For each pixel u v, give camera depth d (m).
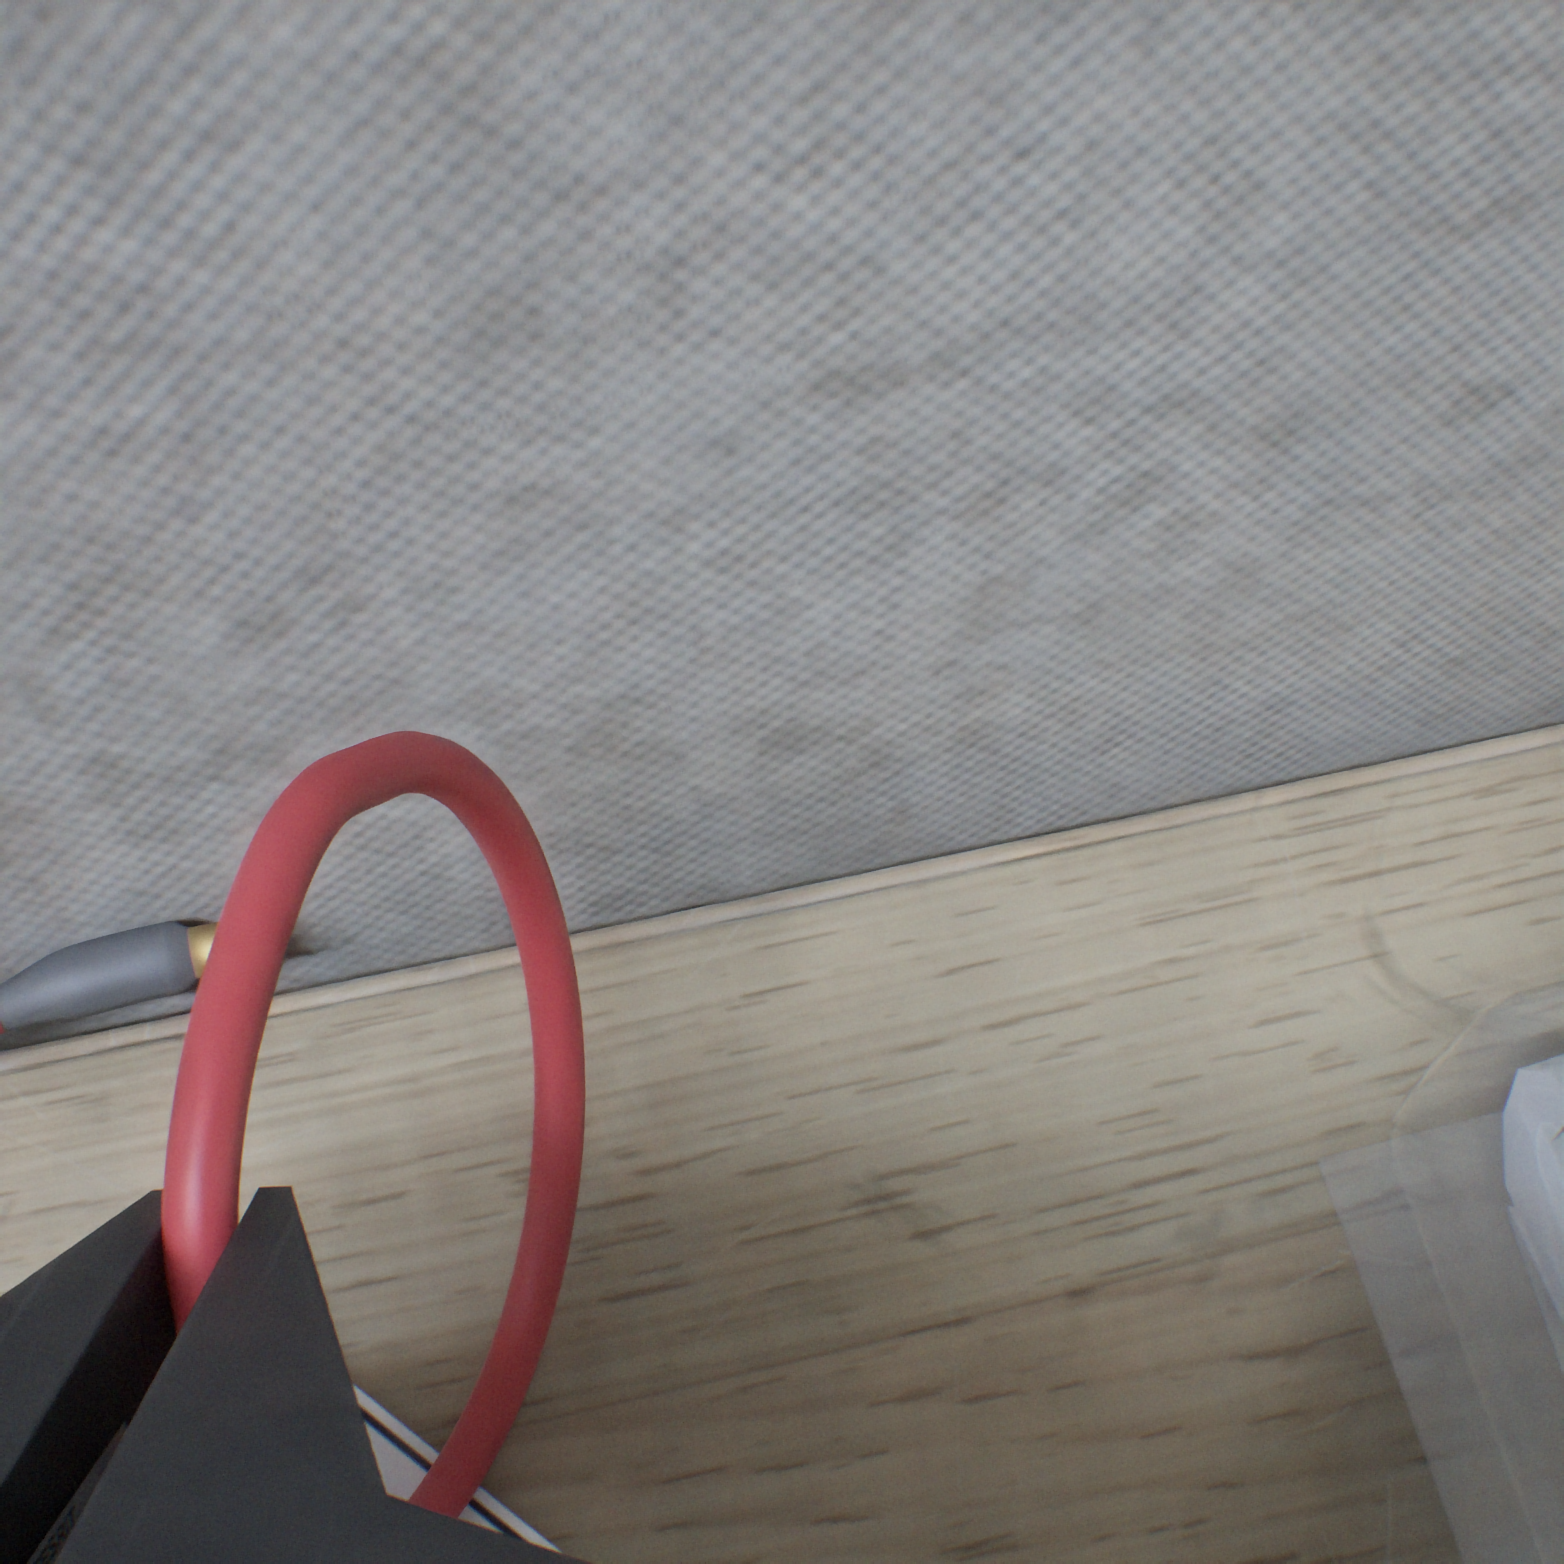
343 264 0.170
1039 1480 0.231
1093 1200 0.247
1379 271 0.204
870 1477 0.230
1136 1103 0.253
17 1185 0.242
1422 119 0.186
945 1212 0.245
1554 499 0.251
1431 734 0.300
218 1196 0.149
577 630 0.224
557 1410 0.232
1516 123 0.190
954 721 0.261
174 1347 0.133
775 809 0.270
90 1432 0.133
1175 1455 0.233
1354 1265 0.244
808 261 0.184
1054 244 0.189
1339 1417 0.236
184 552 0.196
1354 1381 0.238
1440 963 0.264
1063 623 0.248
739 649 0.235
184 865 0.245
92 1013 0.250
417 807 0.247
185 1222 0.148
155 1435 0.123
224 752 0.227
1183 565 0.243
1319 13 0.172
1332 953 0.264
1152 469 0.225
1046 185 0.182
